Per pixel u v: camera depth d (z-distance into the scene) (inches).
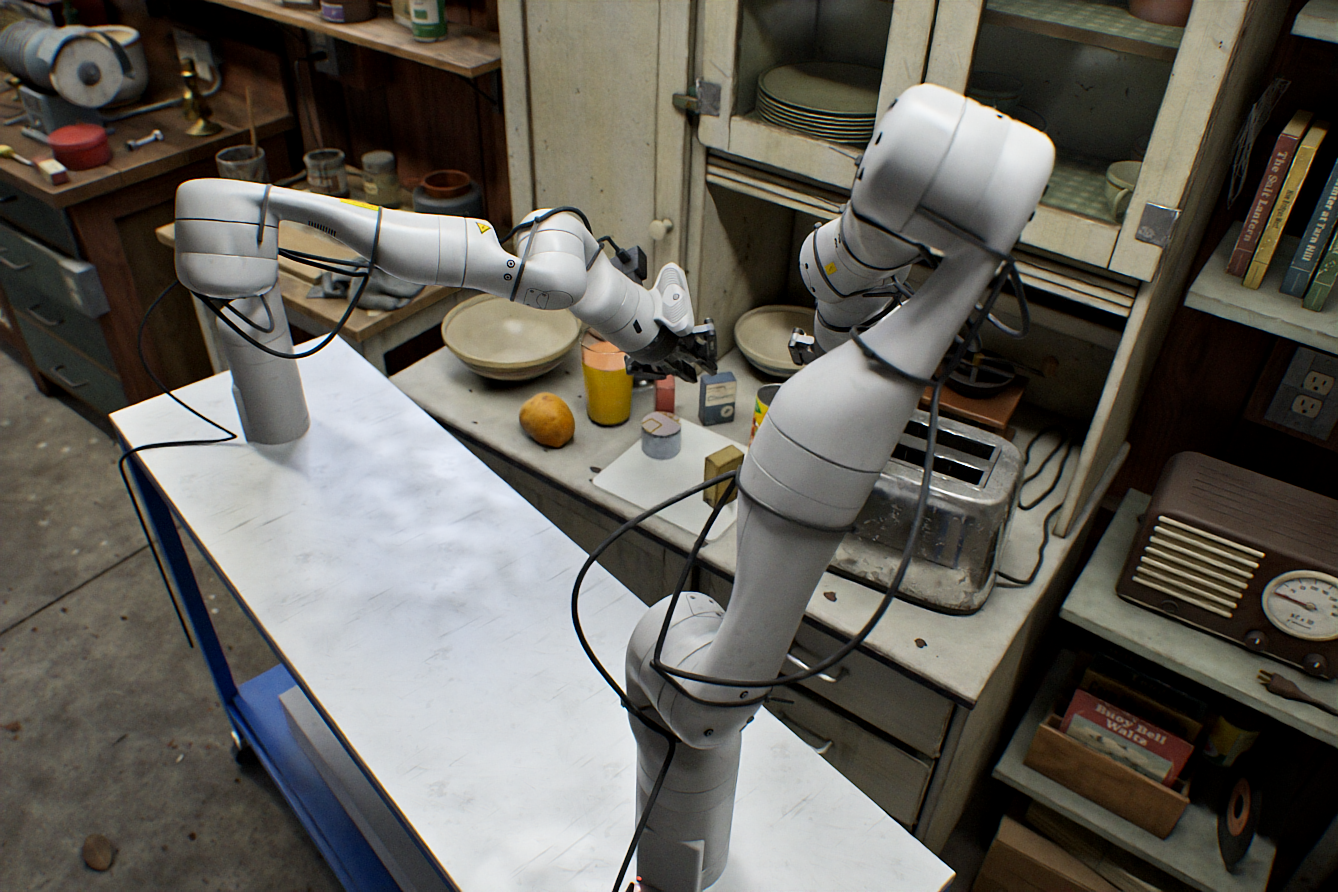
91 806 77.29
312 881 73.25
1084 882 66.28
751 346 68.84
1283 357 55.49
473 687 44.78
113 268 92.96
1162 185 43.01
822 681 56.08
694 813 34.09
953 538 48.18
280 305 53.81
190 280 35.96
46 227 93.31
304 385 62.74
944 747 53.78
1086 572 58.67
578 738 42.84
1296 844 75.25
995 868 70.24
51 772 79.50
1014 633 50.45
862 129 55.70
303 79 96.99
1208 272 48.35
